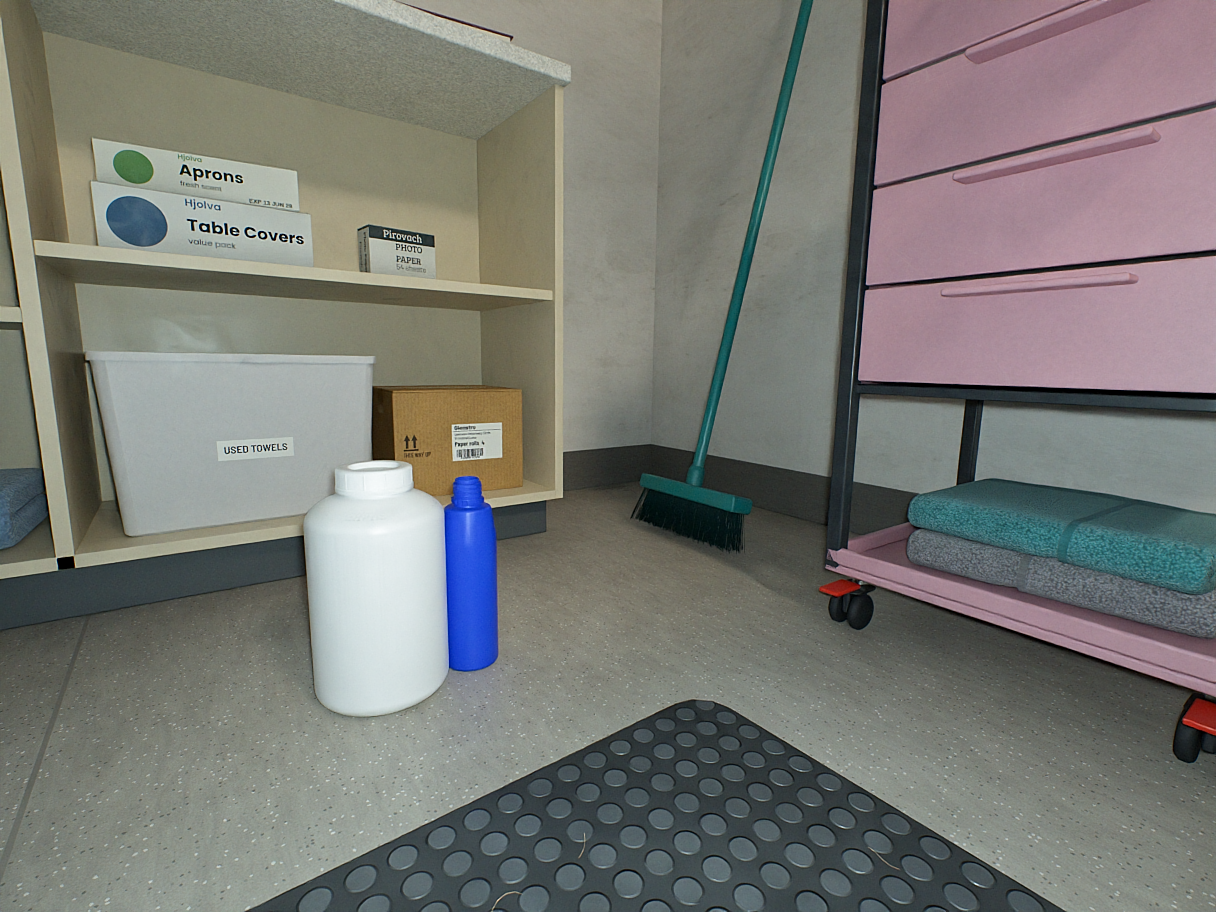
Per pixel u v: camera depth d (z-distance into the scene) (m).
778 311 1.367
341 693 0.569
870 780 0.504
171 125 1.018
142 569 0.830
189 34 0.916
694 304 1.585
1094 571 0.647
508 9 1.348
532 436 1.233
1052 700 0.630
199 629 0.765
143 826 0.444
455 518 0.643
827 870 0.403
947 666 0.698
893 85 0.690
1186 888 0.405
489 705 0.605
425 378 1.337
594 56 1.493
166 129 1.015
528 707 0.603
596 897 0.380
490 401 1.136
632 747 0.529
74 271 0.836
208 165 0.844
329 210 1.178
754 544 1.160
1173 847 0.439
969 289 0.614
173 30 0.906
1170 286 0.513
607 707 0.605
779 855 0.415
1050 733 0.573
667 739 0.541
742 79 1.397
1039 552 0.676
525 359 1.231
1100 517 0.678
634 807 0.457
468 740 0.549
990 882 0.396
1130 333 0.537
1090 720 0.596
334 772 0.504
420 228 1.286
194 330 1.075
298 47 0.949
